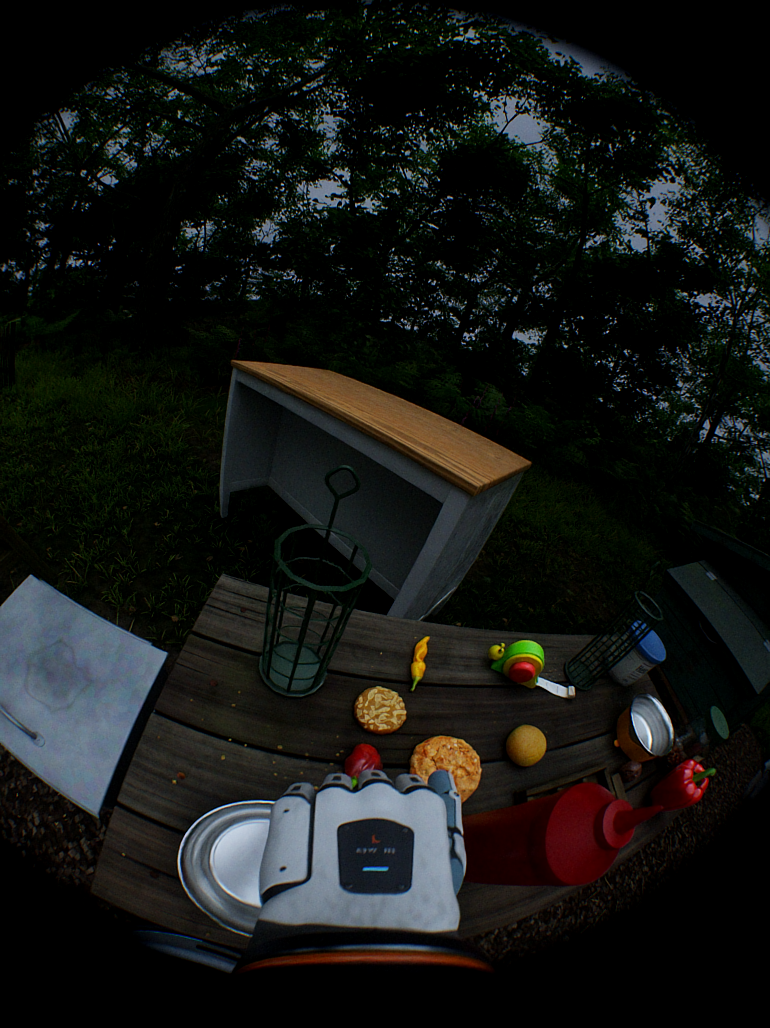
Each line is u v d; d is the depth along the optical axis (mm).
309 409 934
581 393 6298
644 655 326
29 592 351
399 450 712
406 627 430
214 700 251
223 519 1633
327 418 884
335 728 265
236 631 341
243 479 1611
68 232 7281
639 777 178
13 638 257
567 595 1877
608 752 237
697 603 508
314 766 218
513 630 1420
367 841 57
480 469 707
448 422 1186
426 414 1190
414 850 52
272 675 298
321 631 385
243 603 385
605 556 2697
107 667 339
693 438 4539
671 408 19749
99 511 1296
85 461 1589
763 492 6464
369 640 392
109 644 377
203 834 105
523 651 354
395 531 1172
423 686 341
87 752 199
